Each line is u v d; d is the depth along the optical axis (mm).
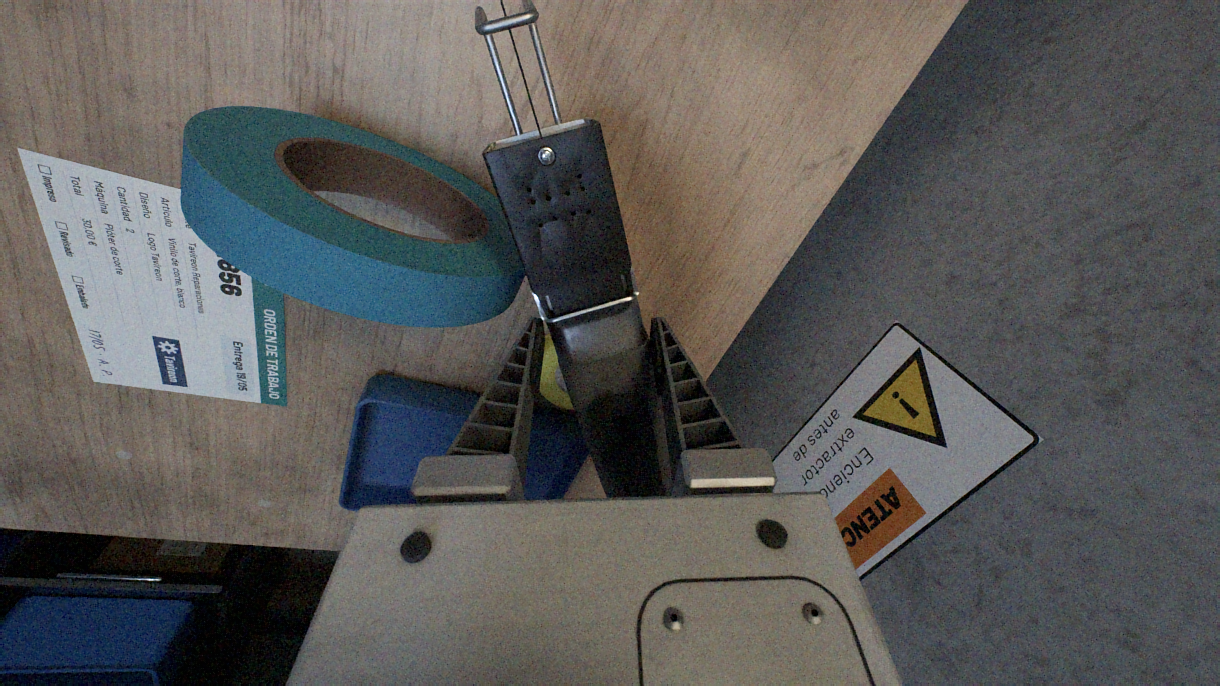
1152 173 188
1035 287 215
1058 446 192
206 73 205
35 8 184
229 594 1246
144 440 315
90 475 324
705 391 149
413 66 217
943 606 215
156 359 281
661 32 226
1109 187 199
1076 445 187
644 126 251
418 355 313
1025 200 229
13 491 321
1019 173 235
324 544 415
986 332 229
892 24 242
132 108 208
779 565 98
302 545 410
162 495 347
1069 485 186
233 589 1258
